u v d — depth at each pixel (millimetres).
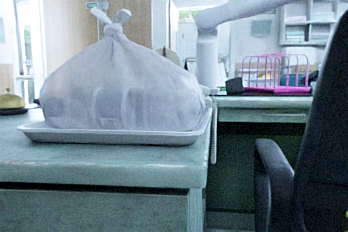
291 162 1624
